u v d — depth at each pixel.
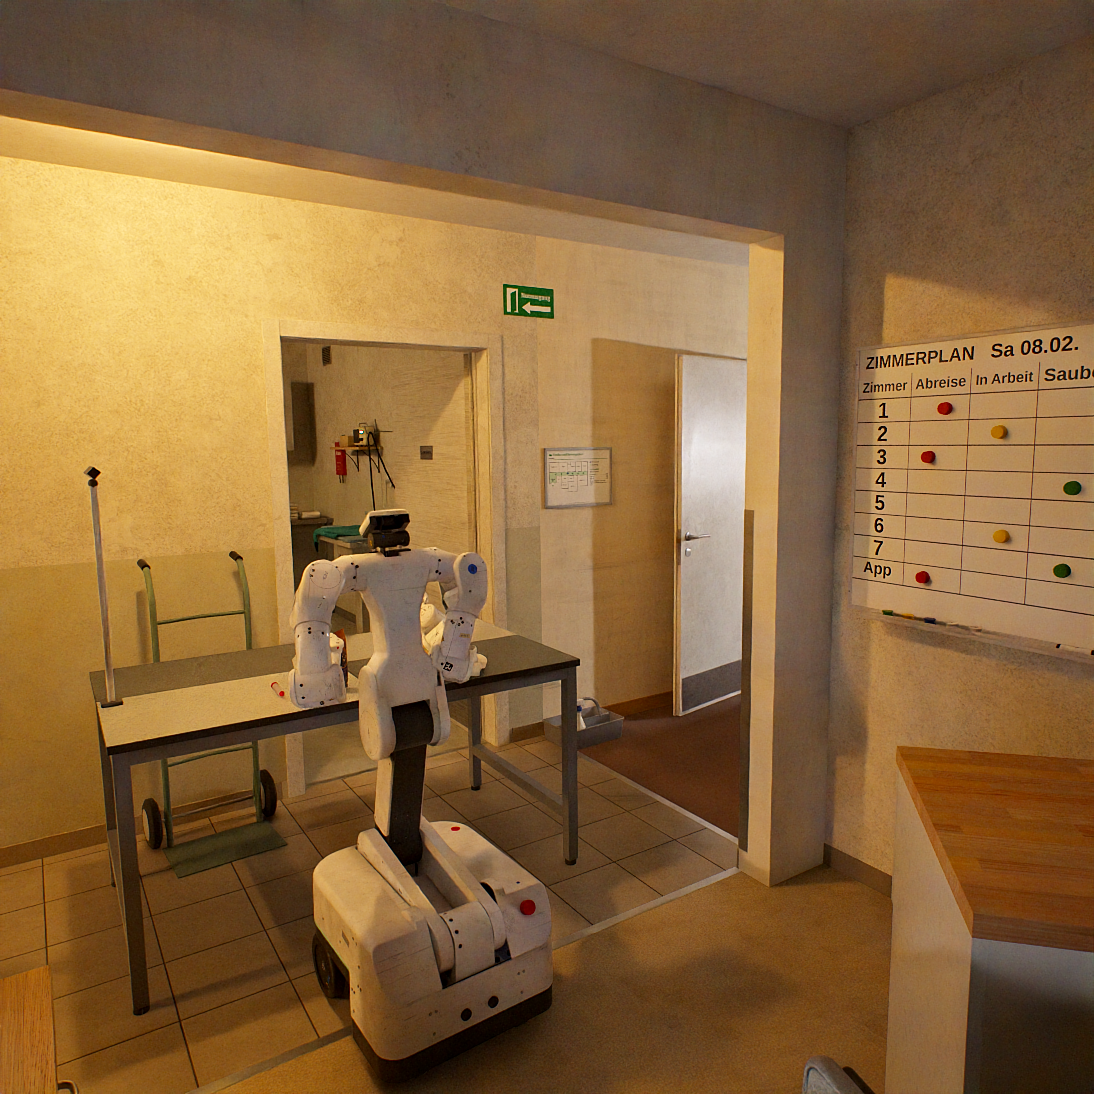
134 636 3.278
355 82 1.826
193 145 1.774
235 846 3.230
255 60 1.709
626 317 4.462
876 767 2.834
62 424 3.070
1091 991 1.117
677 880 2.954
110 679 2.510
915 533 2.618
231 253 3.332
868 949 2.542
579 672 4.530
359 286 3.636
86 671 3.196
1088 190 2.140
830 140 2.688
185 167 3.028
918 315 2.568
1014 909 1.149
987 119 2.342
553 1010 2.288
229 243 3.325
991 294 2.372
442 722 2.304
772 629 2.791
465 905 2.152
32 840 3.149
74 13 1.530
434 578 2.351
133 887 2.245
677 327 4.667
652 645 4.807
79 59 1.541
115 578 3.219
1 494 2.987
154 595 3.099
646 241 4.249
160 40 1.611
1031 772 1.614
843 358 2.813
